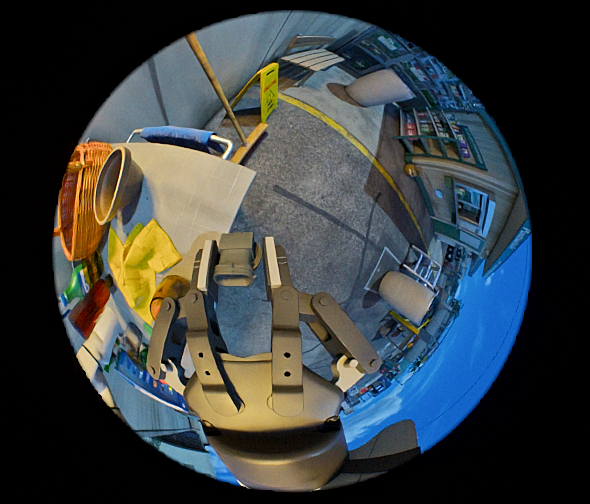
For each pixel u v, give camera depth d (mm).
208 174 175
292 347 53
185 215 180
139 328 166
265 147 918
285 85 675
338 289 1588
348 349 58
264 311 1339
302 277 1366
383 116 1108
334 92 823
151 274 171
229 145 202
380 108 1042
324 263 1407
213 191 187
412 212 1816
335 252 1416
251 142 764
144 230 134
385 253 1739
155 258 168
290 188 1091
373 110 1034
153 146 100
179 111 239
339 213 1306
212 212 196
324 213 1253
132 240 131
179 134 144
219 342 62
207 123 655
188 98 198
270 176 1011
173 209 168
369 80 386
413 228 1947
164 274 186
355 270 1599
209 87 238
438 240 3082
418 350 6899
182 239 188
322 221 1269
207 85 204
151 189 136
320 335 80
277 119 848
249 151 830
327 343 73
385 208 1520
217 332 70
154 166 122
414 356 6888
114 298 110
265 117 752
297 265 1310
